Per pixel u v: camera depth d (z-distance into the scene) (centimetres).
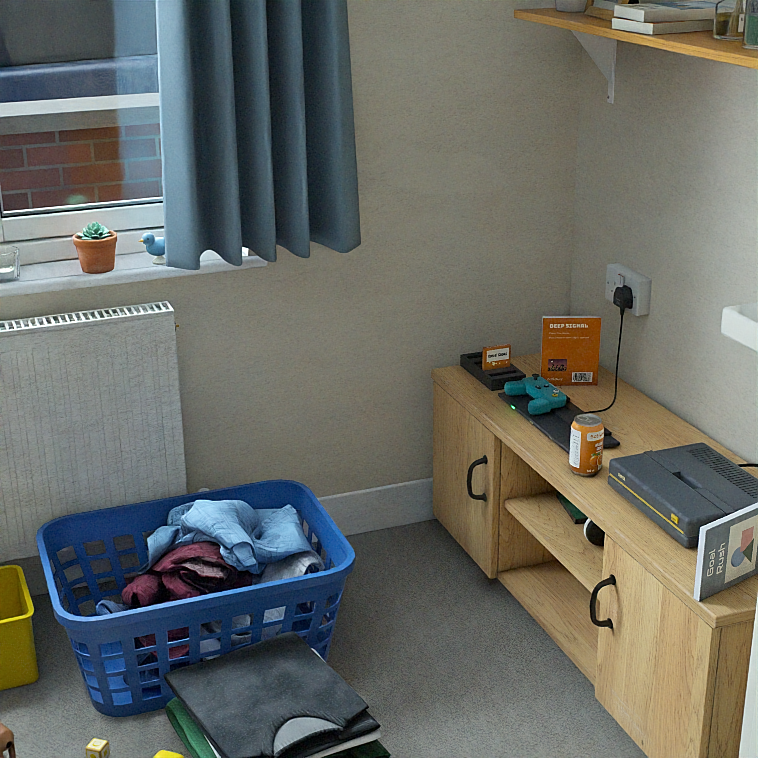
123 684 266.1
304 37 273.3
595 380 296.7
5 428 273.8
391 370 314.3
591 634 268.2
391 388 316.1
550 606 278.6
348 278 301.3
